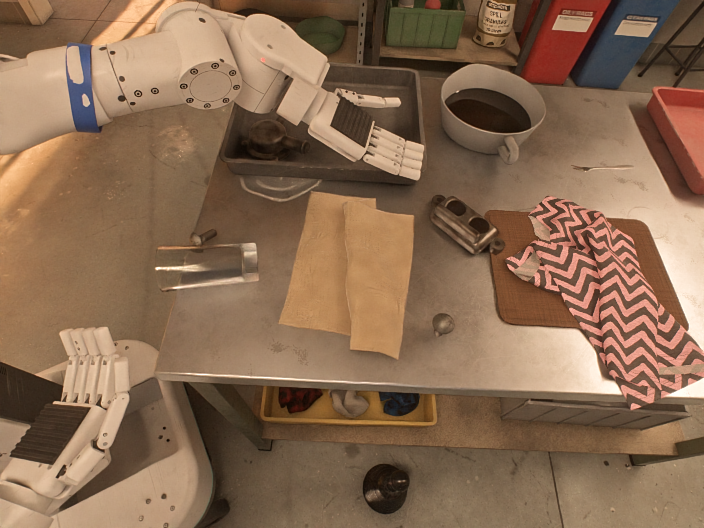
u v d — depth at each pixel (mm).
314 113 555
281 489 1261
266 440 1222
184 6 471
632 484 1310
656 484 1312
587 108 915
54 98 425
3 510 342
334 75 897
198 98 498
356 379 571
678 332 606
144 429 1132
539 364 594
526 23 2352
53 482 371
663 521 1257
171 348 582
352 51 2345
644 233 726
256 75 512
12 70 400
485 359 594
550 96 931
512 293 649
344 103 589
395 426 1156
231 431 1343
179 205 1827
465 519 1240
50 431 408
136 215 1788
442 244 699
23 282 1592
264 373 569
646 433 1184
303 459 1309
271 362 578
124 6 2686
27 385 681
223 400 749
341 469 1298
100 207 1802
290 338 598
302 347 591
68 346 458
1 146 411
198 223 699
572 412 1072
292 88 525
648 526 1248
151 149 2002
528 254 681
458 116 843
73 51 424
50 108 427
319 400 1192
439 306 636
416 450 1338
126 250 1691
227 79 489
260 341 593
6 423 604
